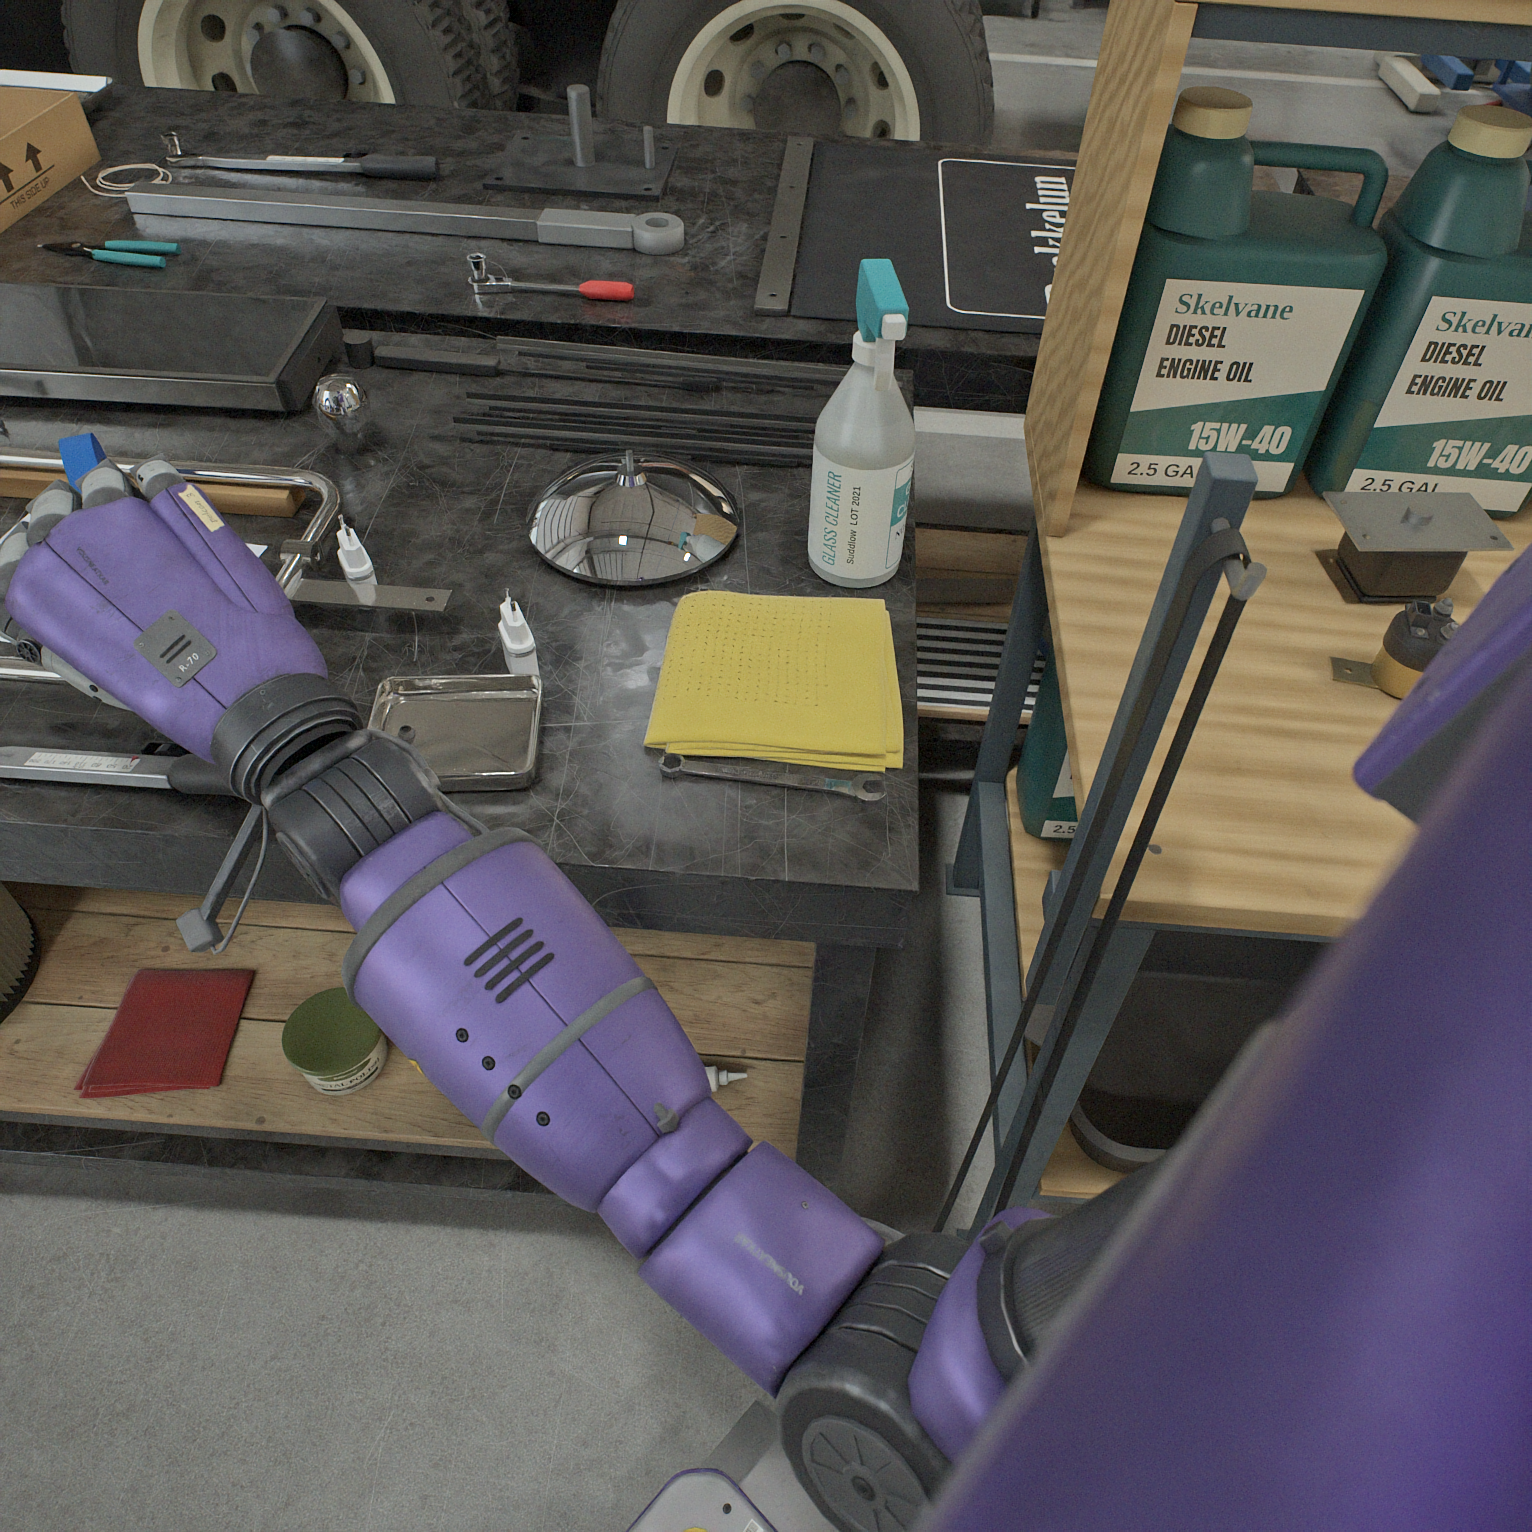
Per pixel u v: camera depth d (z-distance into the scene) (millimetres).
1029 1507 62
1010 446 2937
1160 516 1212
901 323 836
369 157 1654
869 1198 1570
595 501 1048
